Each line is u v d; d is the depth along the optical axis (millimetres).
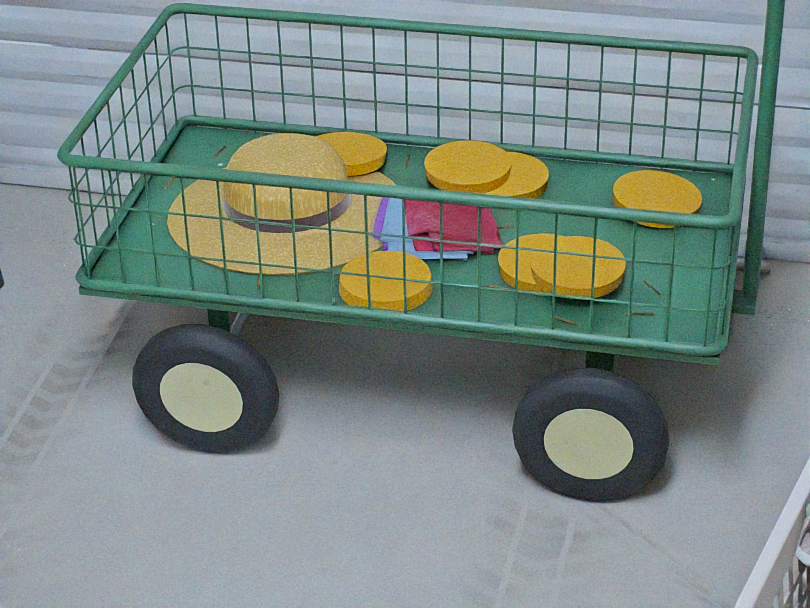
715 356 2236
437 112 2649
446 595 2275
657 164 2612
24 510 2426
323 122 2950
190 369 2435
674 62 2769
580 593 2274
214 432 2485
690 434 2535
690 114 2798
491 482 2456
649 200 2501
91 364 2699
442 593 2278
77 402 2622
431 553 2340
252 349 2418
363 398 2618
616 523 2382
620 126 2839
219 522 2398
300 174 2435
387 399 2615
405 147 2688
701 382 2635
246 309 2349
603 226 2493
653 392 2617
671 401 2599
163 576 2313
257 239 2279
